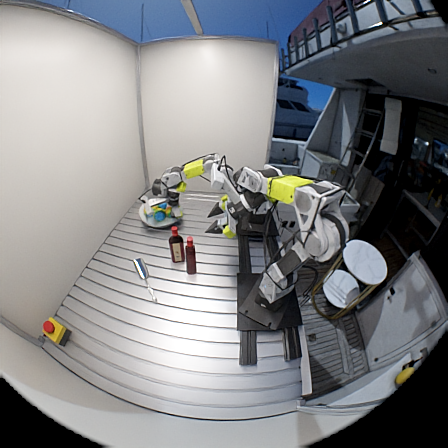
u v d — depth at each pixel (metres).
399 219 1.685
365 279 0.623
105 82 0.569
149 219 0.818
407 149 0.871
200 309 0.425
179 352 0.291
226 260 0.611
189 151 0.992
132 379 0.189
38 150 0.317
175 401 0.152
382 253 1.275
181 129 0.939
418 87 0.446
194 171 0.628
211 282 0.520
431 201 0.807
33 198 0.306
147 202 0.664
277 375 0.205
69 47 0.324
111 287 0.457
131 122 0.847
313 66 1.259
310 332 0.790
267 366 0.238
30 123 0.273
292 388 0.152
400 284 0.447
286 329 0.311
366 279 0.620
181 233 0.752
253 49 0.697
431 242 0.310
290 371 0.206
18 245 0.232
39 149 0.321
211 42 0.706
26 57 0.187
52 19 0.201
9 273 0.175
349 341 0.568
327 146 2.434
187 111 0.889
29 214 0.287
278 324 0.321
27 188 0.285
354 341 0.543
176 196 0.697
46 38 0.221
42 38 0.207
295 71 1.678
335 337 0.664
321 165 1.999
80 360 0.185
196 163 0.650
